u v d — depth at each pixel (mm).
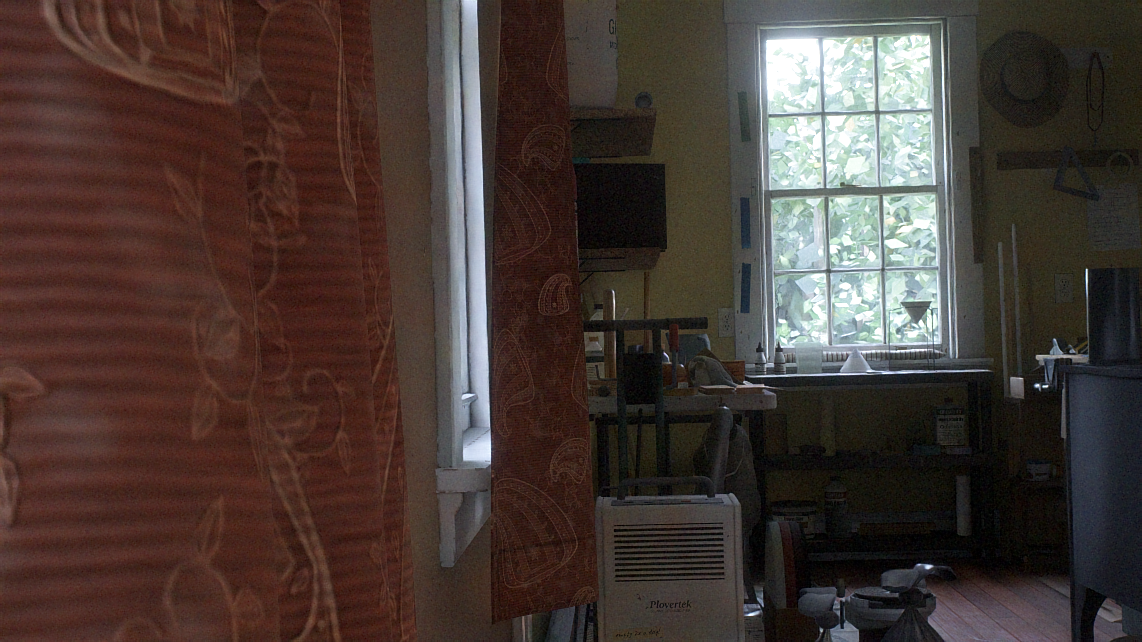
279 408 341
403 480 485
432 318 2119
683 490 7535
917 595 4042
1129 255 7486
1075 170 7493
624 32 7548
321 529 346
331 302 349
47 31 217
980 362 7437
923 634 4038
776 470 7524
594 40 4382
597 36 4384
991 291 7501
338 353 350
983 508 7499
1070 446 5108
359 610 352
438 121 2132
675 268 7539
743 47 7514
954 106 7488
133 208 223
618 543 4008
